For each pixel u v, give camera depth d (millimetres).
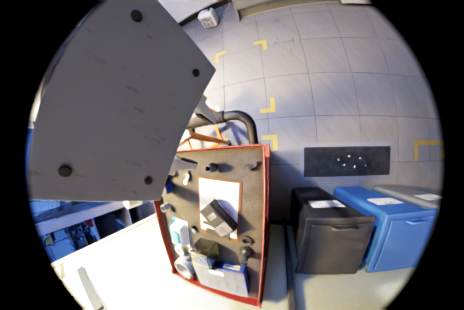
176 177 429
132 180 66
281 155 1036
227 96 1157
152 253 647
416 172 567
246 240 354
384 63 582
